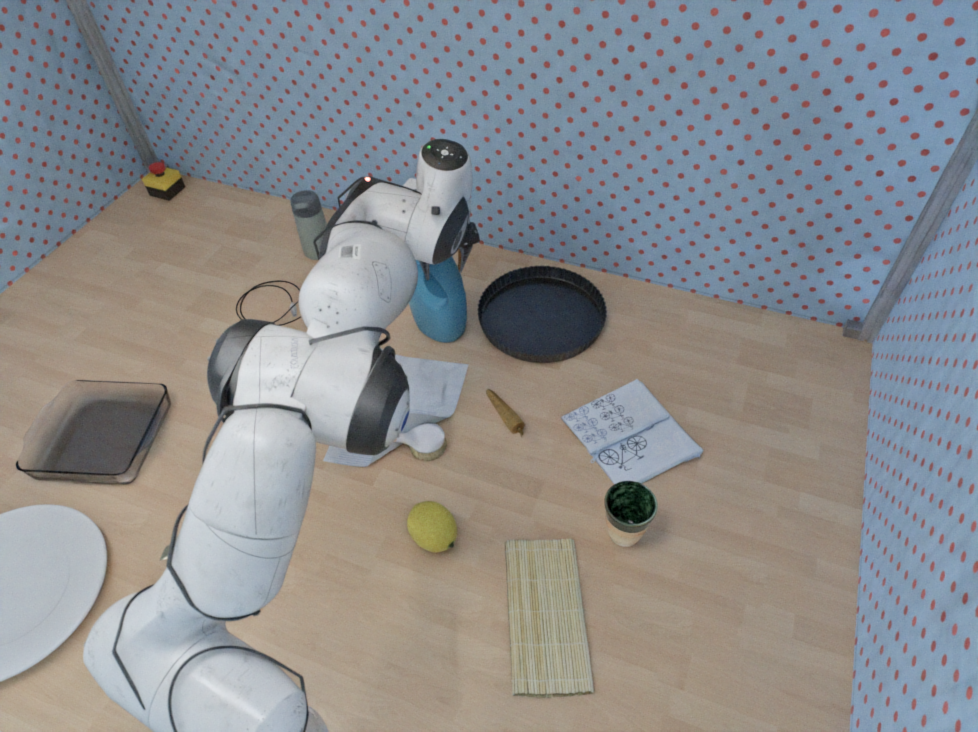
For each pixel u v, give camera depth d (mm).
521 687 1015
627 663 1044
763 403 1354
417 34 1357
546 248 1629
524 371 1426
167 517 1230
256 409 675
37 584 1145
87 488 1274
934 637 798
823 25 1088
